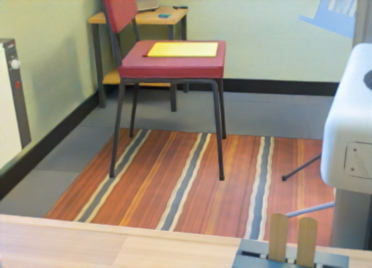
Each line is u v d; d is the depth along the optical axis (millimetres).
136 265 410
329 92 2969
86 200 1955
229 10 2911
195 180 2078
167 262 412
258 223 1777
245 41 2965
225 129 2431
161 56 2018
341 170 466
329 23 1456
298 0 2808
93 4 2826
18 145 1928
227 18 2932
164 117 2750
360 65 592
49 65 2344
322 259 357
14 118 1888
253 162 2212
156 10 2867
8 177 2021
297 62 2951
